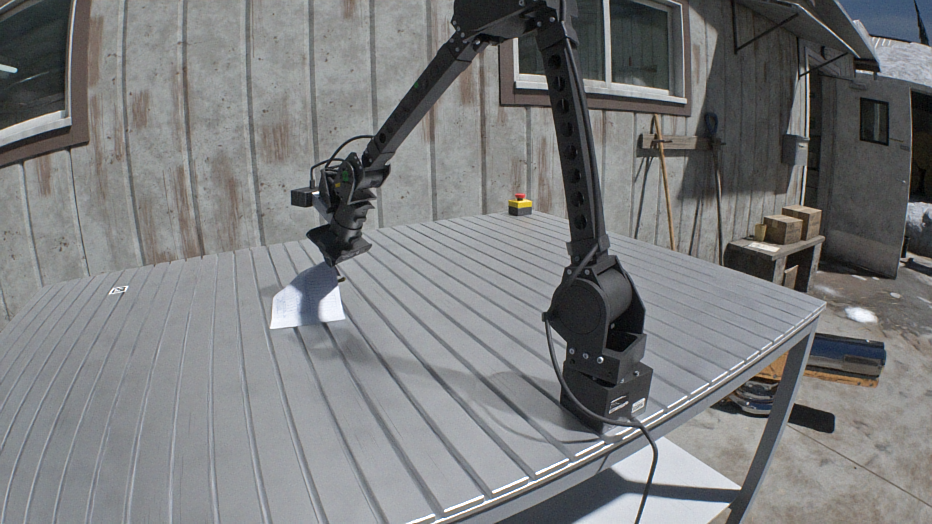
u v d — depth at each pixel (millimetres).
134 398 578
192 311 914
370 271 1159
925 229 3930
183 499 402
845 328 2421
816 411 1680
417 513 415
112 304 949
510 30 543
